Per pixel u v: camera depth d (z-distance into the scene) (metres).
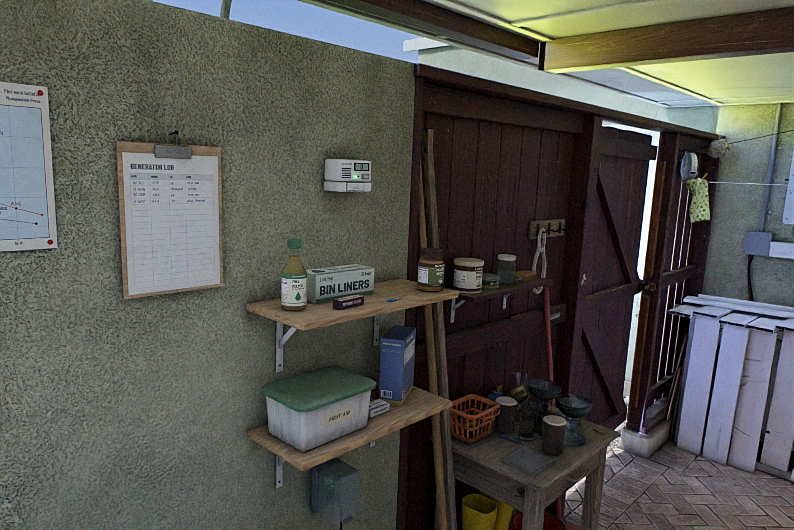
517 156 2.385
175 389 1.337
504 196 2.359
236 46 1.318
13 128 1.028
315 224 1.561
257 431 1.486
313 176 1.532
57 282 1.121
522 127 2.380
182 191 1.262
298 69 1.450
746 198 4.044
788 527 3.065
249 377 1.482
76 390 1.176
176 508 1.383
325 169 1.543
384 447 1.908
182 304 1.318
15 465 1.117
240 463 1.501
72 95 1.092
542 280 2.384
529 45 2.311
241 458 1.502
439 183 2.047
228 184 1.355
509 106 2.223
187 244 1.288
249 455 1.518
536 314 2.622
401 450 1.973
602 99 4.686
